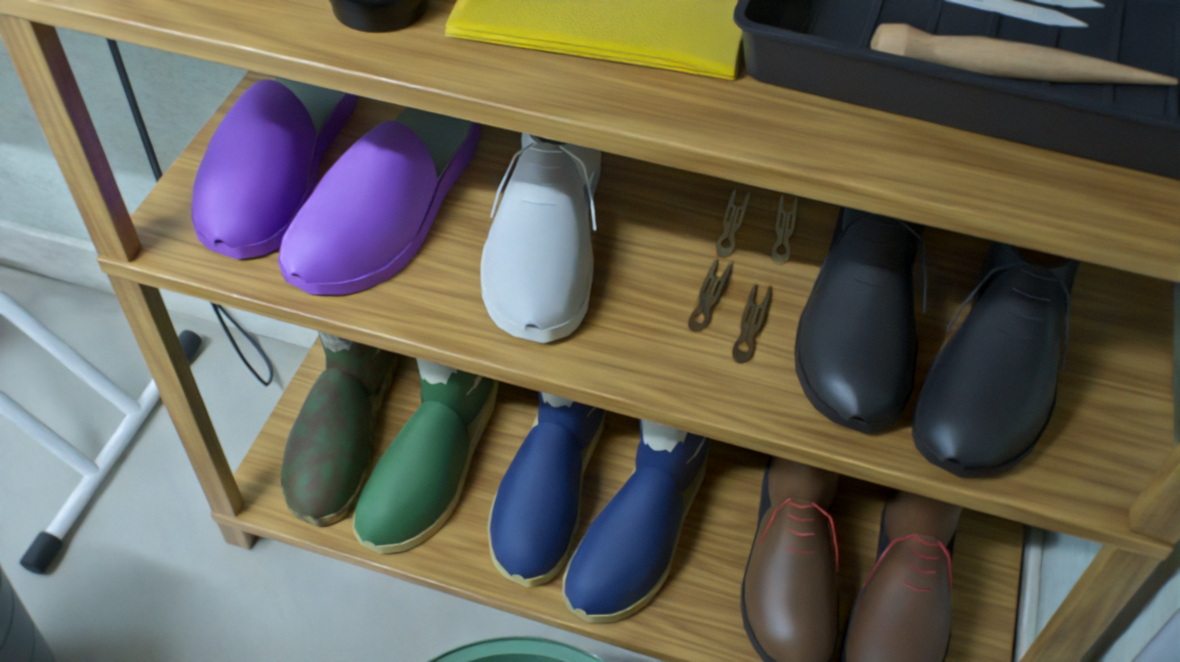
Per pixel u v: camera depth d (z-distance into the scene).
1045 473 0.909
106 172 0.970
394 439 1.371
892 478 0.912
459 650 1.222
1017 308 0.923
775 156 0.723
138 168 1.478
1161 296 1.029
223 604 1.391
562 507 1.325
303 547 1.366
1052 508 0.889
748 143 0.730
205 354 1.632
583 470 1.415
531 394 1.496
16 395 1.582
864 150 0.728
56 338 1.470
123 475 1.504
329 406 1.375
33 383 1.595
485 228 1.070
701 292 1.017
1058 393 0.959
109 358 1.625
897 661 1.205
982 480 0.904
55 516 1.464
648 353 0.980
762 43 0.734
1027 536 1.376
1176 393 1.021
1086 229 0.686
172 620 1.377
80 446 1.531
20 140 1.513
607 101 0.754
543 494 1.317
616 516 1.297
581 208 1.017
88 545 1.439
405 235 1.027
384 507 1.314
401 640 1.365
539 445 1.340
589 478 1.417
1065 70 0.758
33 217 1.640
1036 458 0.918
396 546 1.332
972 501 0.901
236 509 1.369
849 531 1.375
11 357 1.624
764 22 0.790
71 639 1.360
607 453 1.440
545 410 1.355
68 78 0.895
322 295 1.016
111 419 1.559
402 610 1.389
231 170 1.023
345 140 1.145
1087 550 1.169
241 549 1.438
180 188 1.098
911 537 1.275
